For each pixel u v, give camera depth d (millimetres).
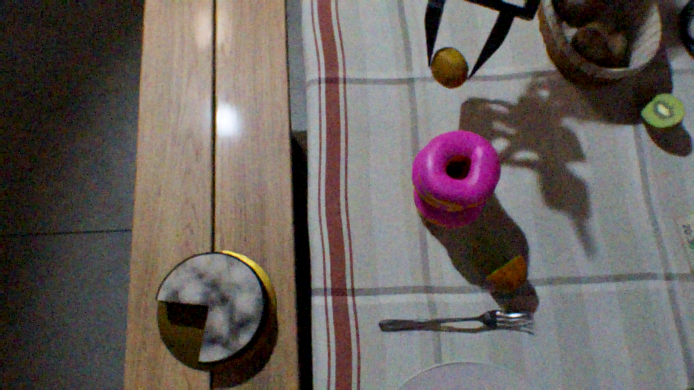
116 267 1464
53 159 1554
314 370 682
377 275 710
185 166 1073
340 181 746
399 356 681
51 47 1662
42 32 1677
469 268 715
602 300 705
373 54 808
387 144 766
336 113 776
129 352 967
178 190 1058
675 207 743
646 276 715
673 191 750
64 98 1611
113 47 1664
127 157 1558
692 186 753
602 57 760
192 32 1163
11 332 1410
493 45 645
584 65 732
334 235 720
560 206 742
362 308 697
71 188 1529
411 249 721
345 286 703
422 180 637
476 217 709
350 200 738
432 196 635
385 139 768
